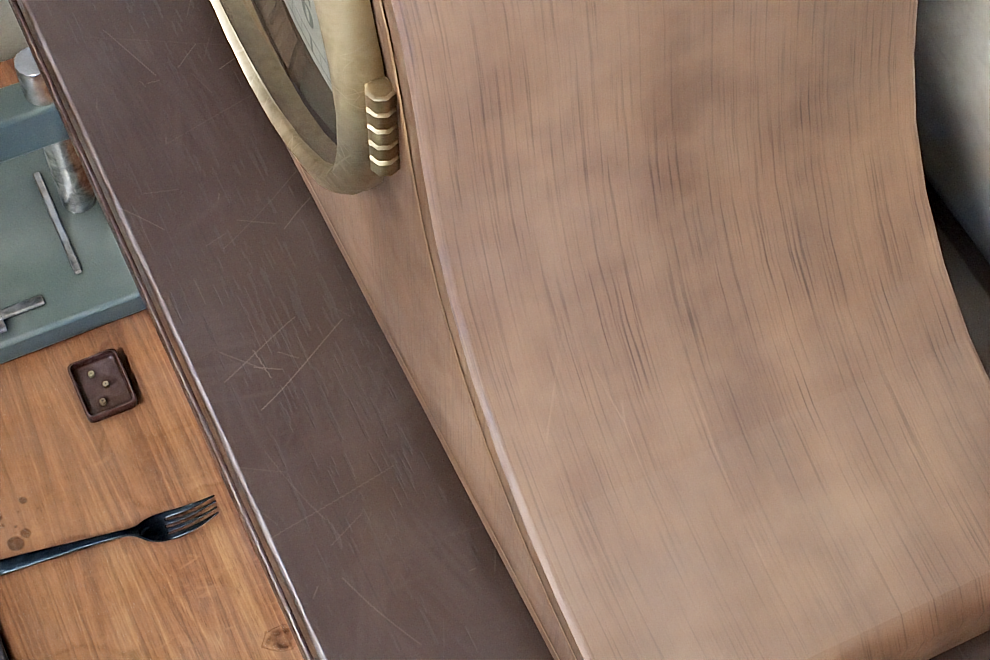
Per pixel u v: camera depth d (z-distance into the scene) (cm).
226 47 54.0
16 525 146.9
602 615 39.7
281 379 48.1
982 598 41.4
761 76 38.3
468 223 37.2
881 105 40.4
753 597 40.3
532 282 38.8
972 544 41.4
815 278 41.4
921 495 41.6
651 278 39.9
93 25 54.3
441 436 45.1
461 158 36.0
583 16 35.0
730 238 40.3
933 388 42.3
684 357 40.7
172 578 144.8
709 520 40.7
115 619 142.9
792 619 40.3
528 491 39.8
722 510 40.8
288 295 49.5
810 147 40.1
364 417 47.6
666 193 39.1
